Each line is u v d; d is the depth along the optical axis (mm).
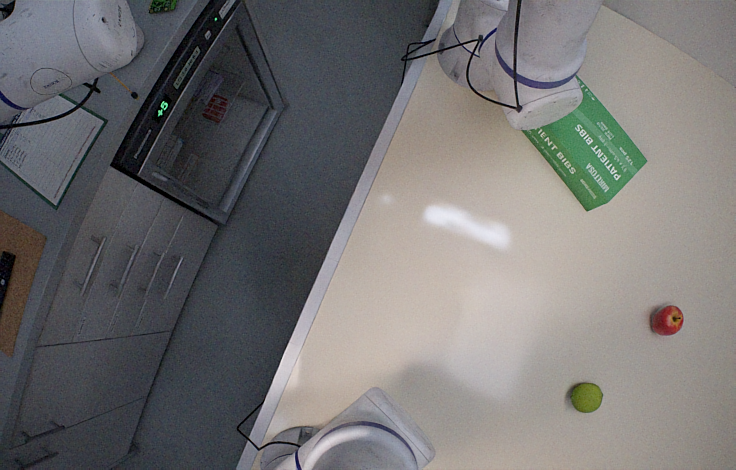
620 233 861
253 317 1557
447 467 771
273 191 1648
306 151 1679
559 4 412
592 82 933
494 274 846
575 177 830
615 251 853
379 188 880
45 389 780
